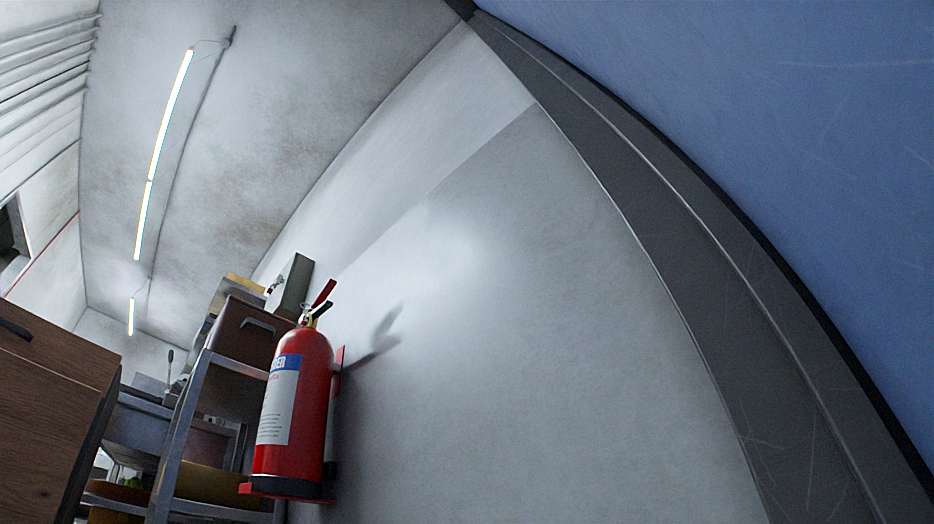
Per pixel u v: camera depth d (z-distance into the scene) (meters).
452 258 0.648
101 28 1.363
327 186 2.102
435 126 1.093
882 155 0.055
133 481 1.516
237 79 1.895
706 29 0.106
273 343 1.020
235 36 1.677
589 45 0.302
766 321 0.167
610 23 0.204
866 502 0.084
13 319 0.409
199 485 0.634
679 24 0.123
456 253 0.646
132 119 1.904
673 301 0.227
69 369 0.478
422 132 1.162
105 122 1.852
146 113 1.903
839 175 0.079
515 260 0.519
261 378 0.818
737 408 0.160
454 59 1.391
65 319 2.922
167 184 2.405
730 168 0.182
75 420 0.410
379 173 1.306
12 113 1.034
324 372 0.684
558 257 0.458
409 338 0.629
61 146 1.676
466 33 1.515
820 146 0.082
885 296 0.077
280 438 0.536
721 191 0.227
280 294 1.228
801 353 0.136
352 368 0.738
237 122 2.132
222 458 1.082
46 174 1.634
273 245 2.965
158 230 2.765
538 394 0.381
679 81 0.172
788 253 0.157
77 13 1.134
